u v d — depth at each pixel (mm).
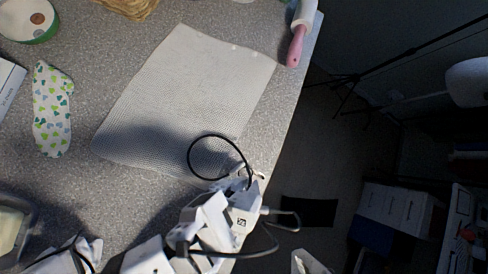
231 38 324
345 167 1487
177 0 299
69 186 229
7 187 202
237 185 234
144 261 89
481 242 752
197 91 295
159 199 268
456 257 709
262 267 1206
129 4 226
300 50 326
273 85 340
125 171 256
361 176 1541
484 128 859
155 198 266
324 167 1418
